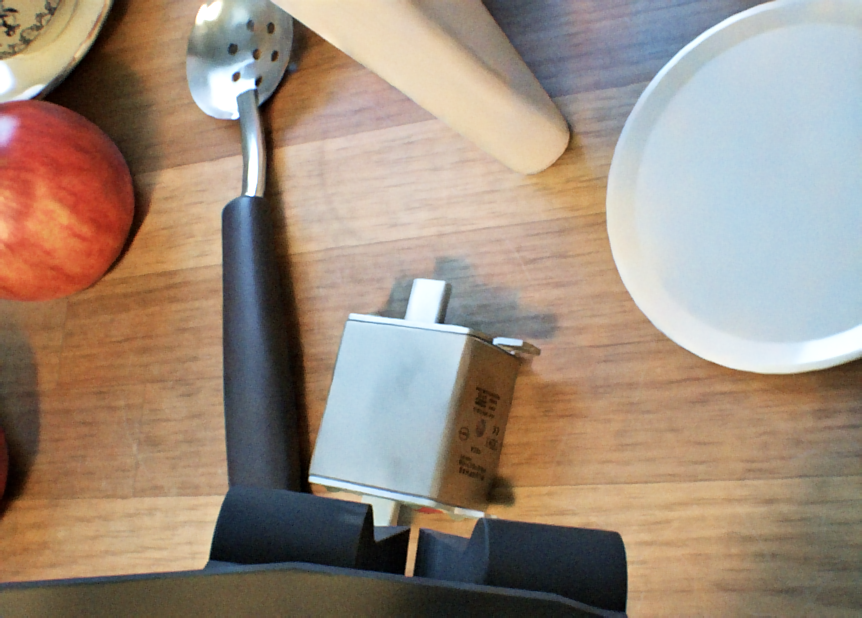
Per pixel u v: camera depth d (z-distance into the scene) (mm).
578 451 403
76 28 552
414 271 448
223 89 508
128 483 487
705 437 384
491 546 193
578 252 419
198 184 506
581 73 435
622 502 392
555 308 419
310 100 489
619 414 399
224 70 511
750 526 371
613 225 406
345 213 468
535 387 415
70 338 520
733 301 383
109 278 517
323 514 195
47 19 538
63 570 492
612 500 394
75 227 479
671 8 425
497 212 438
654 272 398
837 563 357
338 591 151
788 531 366
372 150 469
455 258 441
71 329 521
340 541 192
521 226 432
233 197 496
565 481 402
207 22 513
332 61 489
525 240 430
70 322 522
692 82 407
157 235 510
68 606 151
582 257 418
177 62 528
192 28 529
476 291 434
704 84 405
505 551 193
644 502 389
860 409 364
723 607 370
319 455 412
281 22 494
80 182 476
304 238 474
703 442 384
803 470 368
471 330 398
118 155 498
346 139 476
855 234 370
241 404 449
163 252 506
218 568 153
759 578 367
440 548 236
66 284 493
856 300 366
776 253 381
